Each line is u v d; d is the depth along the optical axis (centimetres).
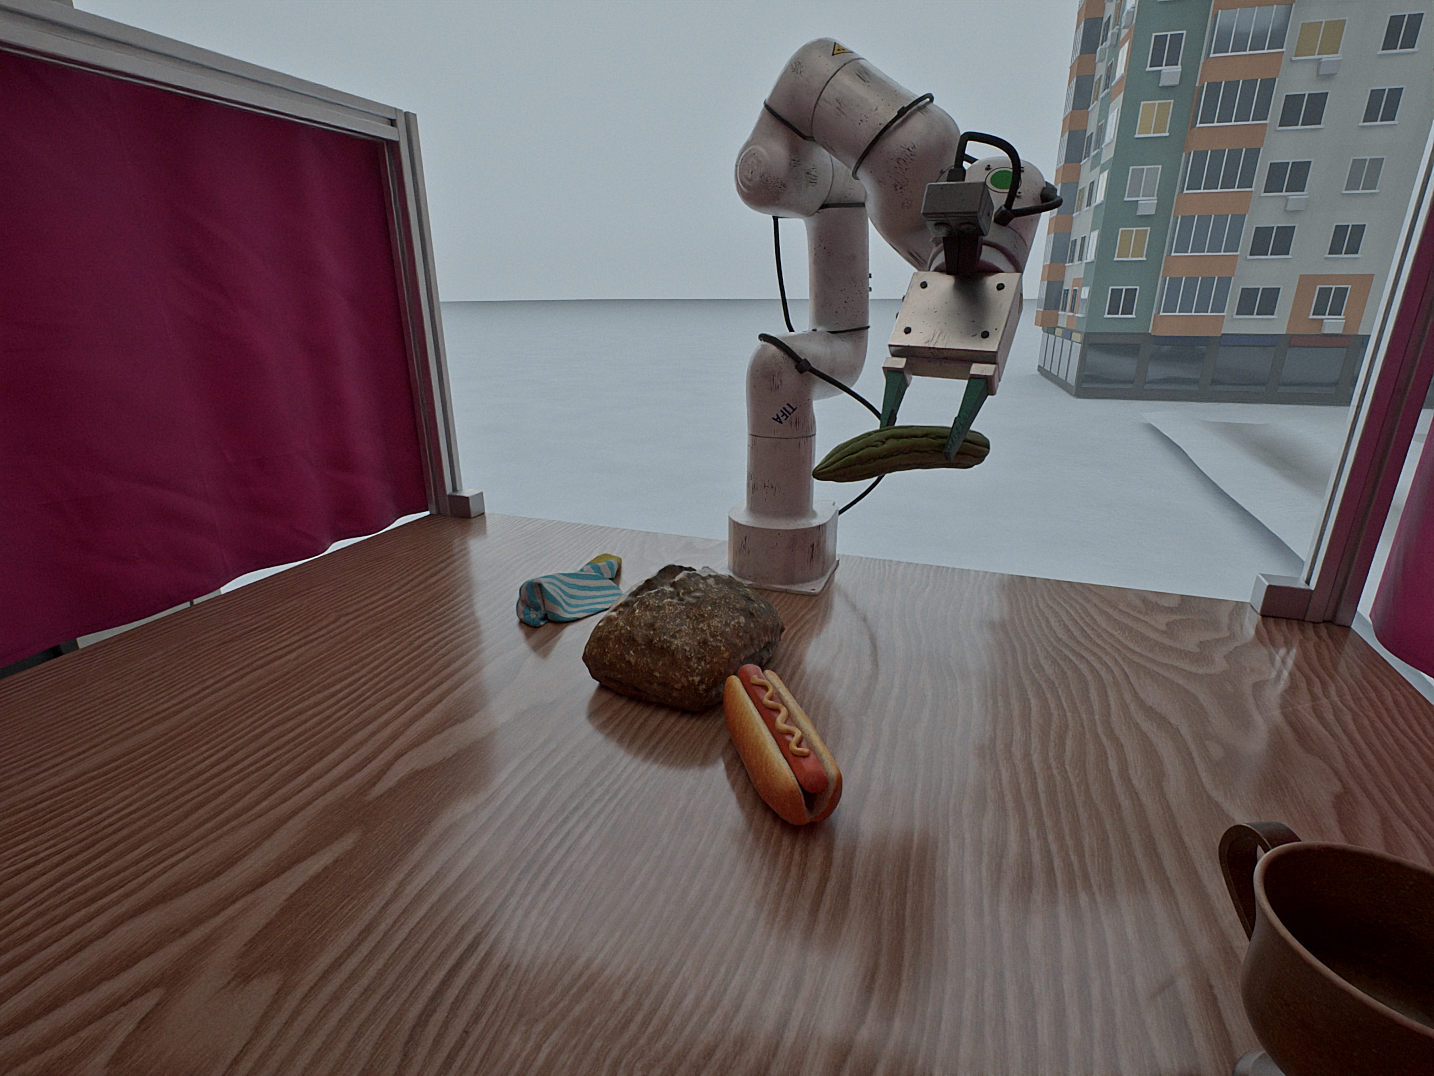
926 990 35.6
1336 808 48.0
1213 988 35.6
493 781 51.0
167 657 68.6
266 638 72.3
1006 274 56.9
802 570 83.1
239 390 84.3
